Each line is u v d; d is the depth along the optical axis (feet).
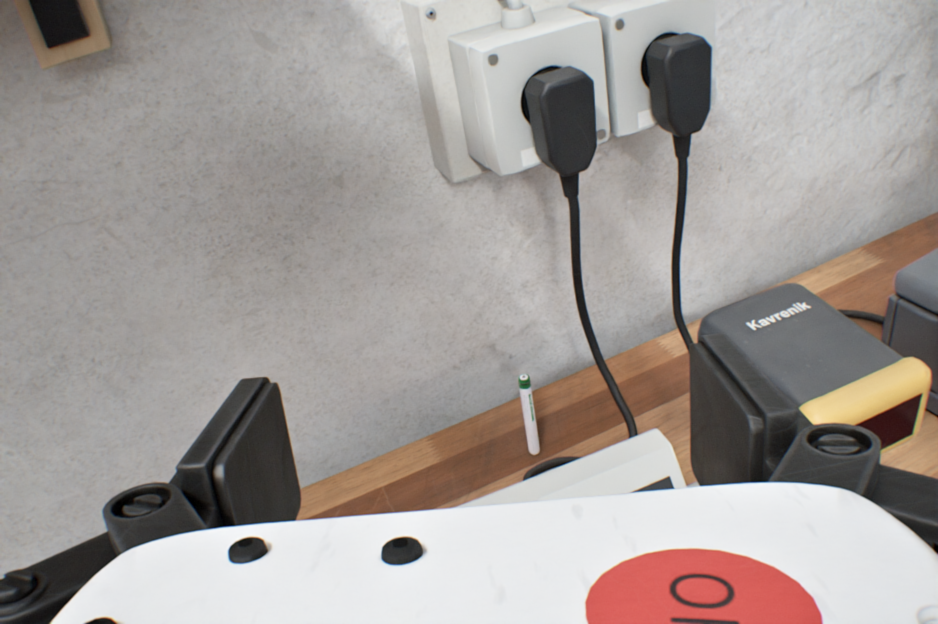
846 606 0.209
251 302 1.804
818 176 2.357
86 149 1.481
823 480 0.324
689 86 1.551
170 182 1.588
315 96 1.629
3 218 1.469
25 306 1.568
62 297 1.596
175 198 1.609
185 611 0.241
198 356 1.813
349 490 1.900
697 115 1.594
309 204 1.743
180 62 1.485
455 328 2.080
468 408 2.232
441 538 0.272
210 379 1.854
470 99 1.560
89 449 1.789
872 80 2.267
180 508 0.360
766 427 0.375
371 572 0.252
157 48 1.453
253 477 0.438
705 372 0.461
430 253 1.938
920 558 0.231
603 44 1.551
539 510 0.288
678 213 1.763
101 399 1.751
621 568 0.237
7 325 1.569
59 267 1.564
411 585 0.241
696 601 0.216
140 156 1.534
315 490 1.919
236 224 1.695
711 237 2.299
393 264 1.910
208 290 1.742
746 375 0.421
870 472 0.325
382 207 1.820
